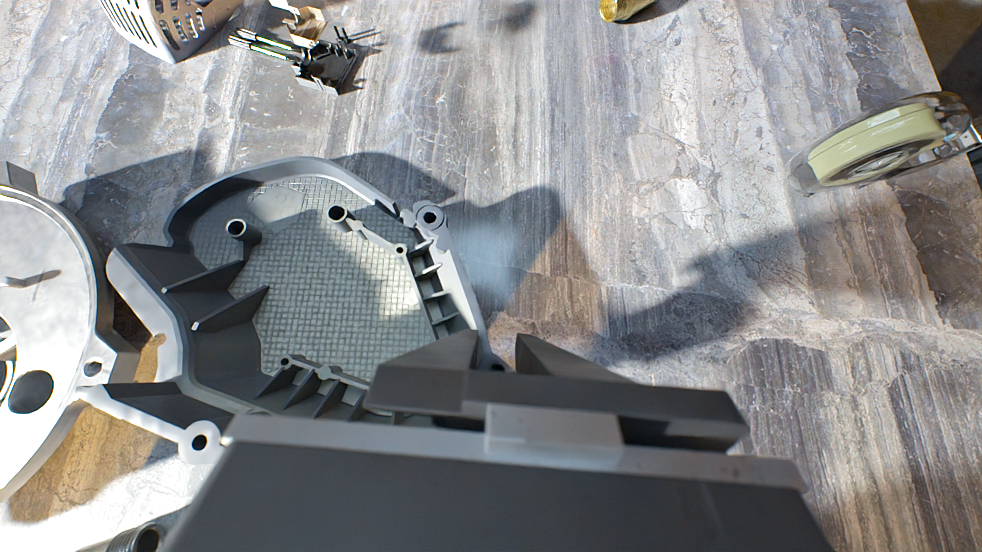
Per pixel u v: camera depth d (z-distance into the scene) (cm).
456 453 6.0
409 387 6.9
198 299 21.0
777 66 28.8
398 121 27.3
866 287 23.9
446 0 30.6
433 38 29.5
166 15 26.4
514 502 5.4
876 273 24.2
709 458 6.1
